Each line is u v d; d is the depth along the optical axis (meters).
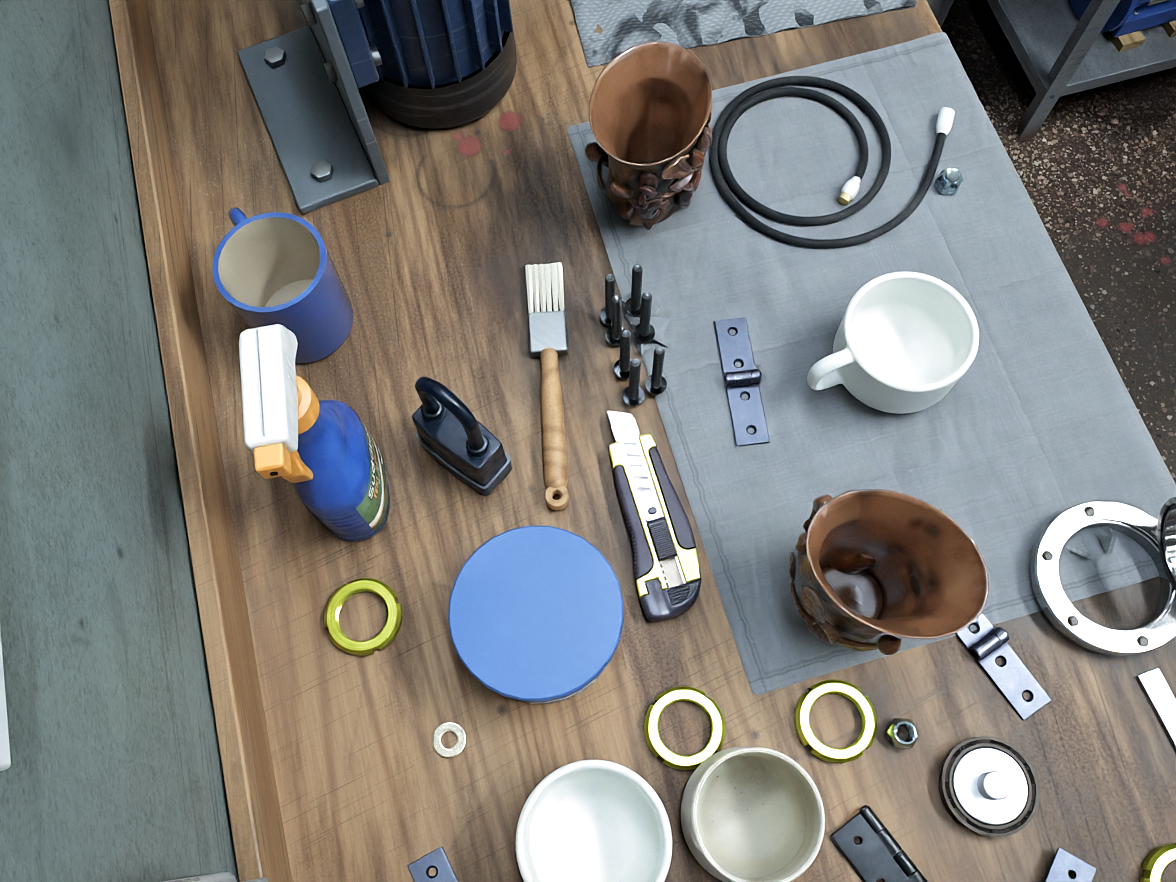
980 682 0.706
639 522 0.735
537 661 0.654
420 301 0.820
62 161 0.659
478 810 0.687
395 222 0.846
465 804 0.688
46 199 0.615
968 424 0.770
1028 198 0.836
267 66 0.893
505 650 0.657
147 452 0.670
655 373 0.752
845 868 0.668
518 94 0.887
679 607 0.714
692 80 0.754
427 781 0.694
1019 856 0.667
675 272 0.821
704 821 0.668
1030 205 0.833
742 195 0.836
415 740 0.703
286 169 0.856
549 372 0.780
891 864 0.661
